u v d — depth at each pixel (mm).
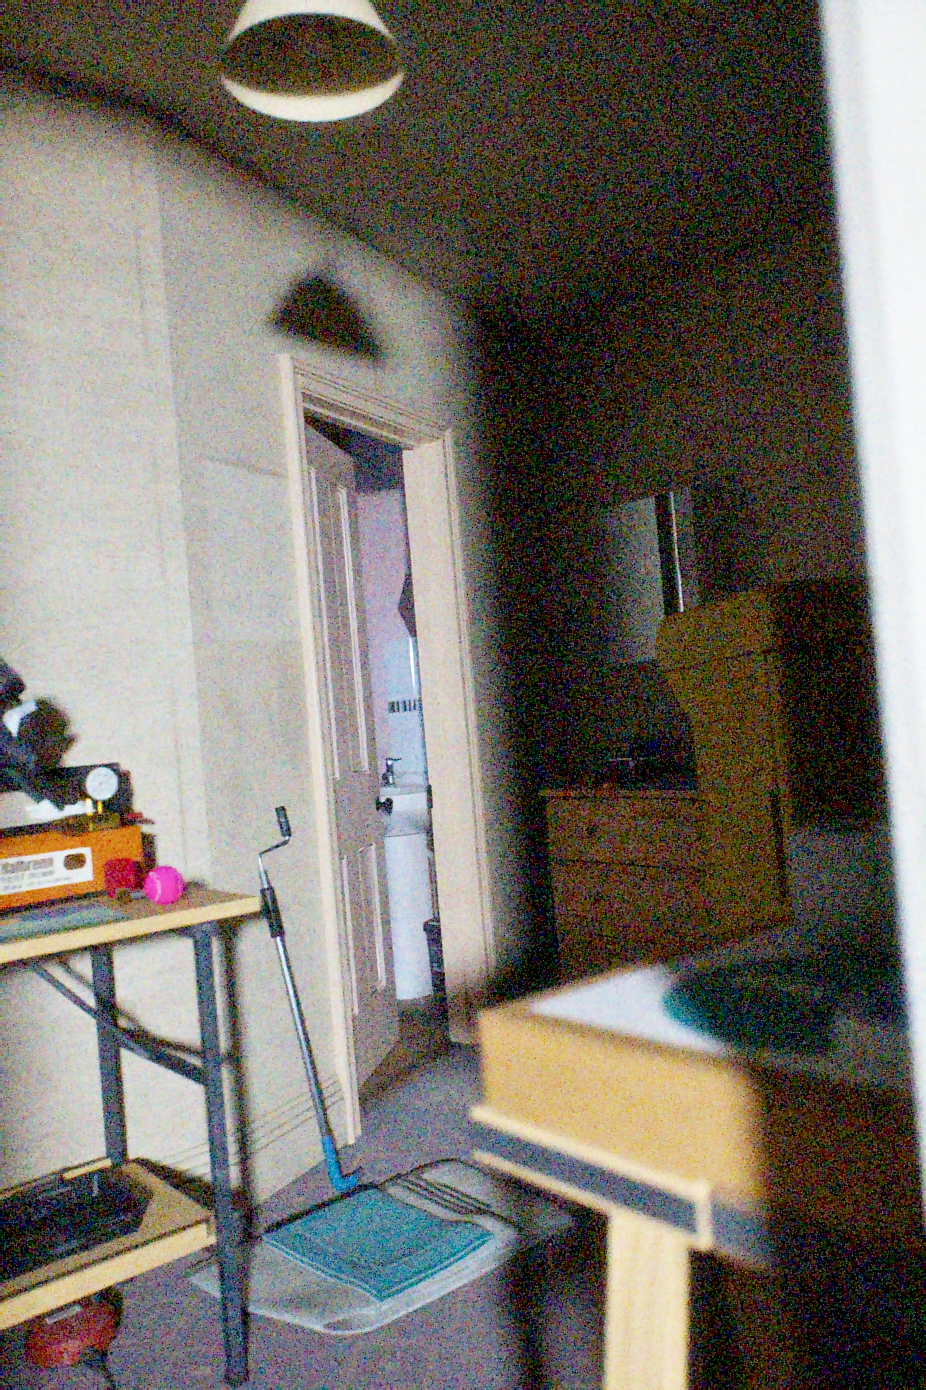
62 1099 2272
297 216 3038
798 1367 942
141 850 2136
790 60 2555
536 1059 801
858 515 3371
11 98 2337
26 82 2359
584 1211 2380
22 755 1742
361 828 3513
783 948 976
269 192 2930
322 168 2874
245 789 2646
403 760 4727
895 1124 586
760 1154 653
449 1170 2587
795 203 3316
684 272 3786
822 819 2087
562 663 4397
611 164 2980
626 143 2874
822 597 2113
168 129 2590
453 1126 2932
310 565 2934
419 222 3235
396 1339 1949
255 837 2665
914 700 383
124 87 2446
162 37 2282
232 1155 2488
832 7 399
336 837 2940
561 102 2653
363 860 3548
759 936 1031
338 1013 2876
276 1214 2489
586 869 3612
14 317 2311
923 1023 393
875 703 2116
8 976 2220
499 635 3969
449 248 3433
